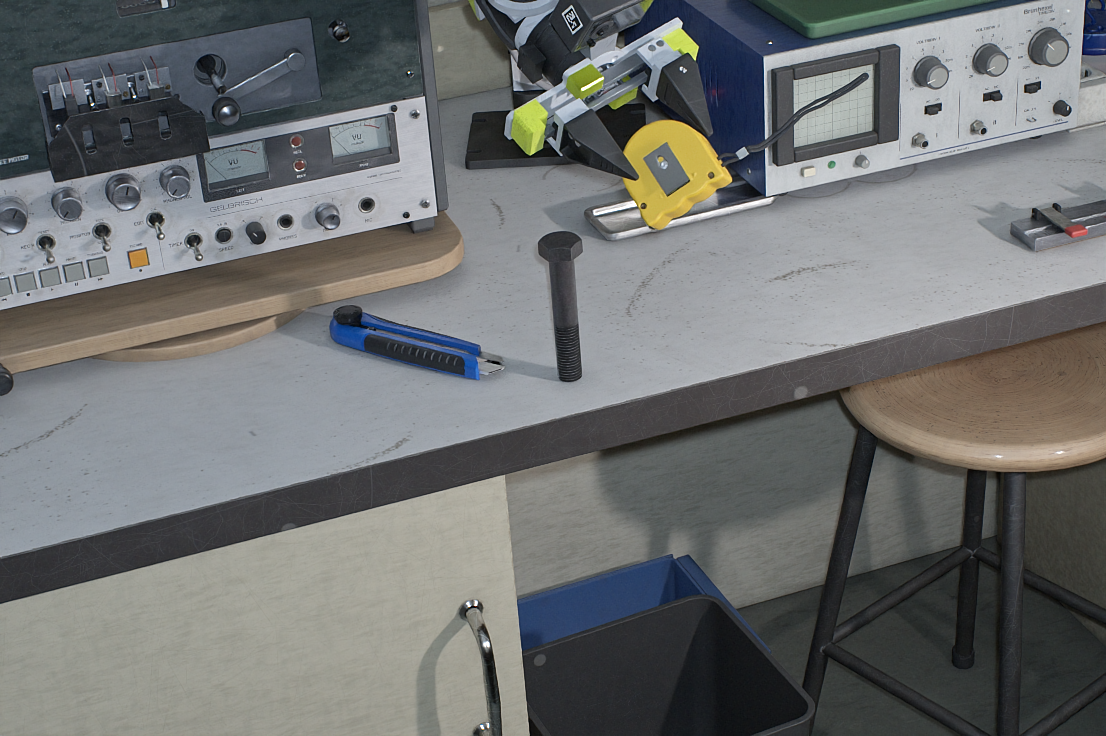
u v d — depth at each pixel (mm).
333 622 1555
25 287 1621
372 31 1629
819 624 2186
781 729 1905
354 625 1563
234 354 1639
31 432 1550
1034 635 2513
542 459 1522
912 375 2009
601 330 1630
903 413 1941
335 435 1512
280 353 1635
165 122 1629
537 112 1420
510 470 1516
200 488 1460
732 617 2065
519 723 1668
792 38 1770
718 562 2557
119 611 1482
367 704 1603
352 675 1584
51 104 1584
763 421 2478
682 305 1658
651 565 2420
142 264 1647
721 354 1580
